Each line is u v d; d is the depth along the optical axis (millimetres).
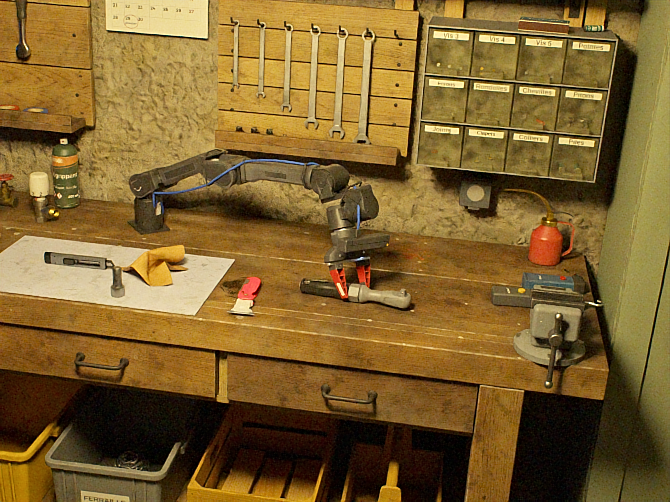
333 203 2511
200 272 2166
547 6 2242
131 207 2566
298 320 1968
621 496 2232
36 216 2420
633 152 2095
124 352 2026
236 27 2326
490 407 1910
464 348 1889
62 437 2312
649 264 2010
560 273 2287
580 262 2362
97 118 2540
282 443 2593
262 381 1994
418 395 1942
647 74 2029
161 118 2513
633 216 2003
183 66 2450
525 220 2445
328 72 2333
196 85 2466
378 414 1974
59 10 2394
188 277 2136
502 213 2439
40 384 2614
